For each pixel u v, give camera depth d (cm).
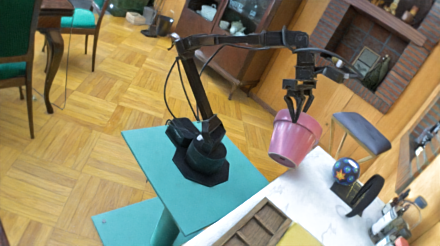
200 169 83.0
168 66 291.4
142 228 124.4
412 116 205.6
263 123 274.5
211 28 276.9
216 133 81.9
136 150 81.1
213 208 75.6
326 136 266.4
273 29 247.3
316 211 62.8
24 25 92.5
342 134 254.5
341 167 74.0
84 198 123.8
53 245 97.6
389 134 223.0
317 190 70.5
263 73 299.6
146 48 308.7
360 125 146.7
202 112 79.1
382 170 170.5
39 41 222.5
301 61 59.4
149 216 131.9
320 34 244.6
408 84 202.5
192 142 83.5
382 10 197.0
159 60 295.0
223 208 77.1
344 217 65.4
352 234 60.9
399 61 202.0
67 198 119.0
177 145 90.2
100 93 199.5
